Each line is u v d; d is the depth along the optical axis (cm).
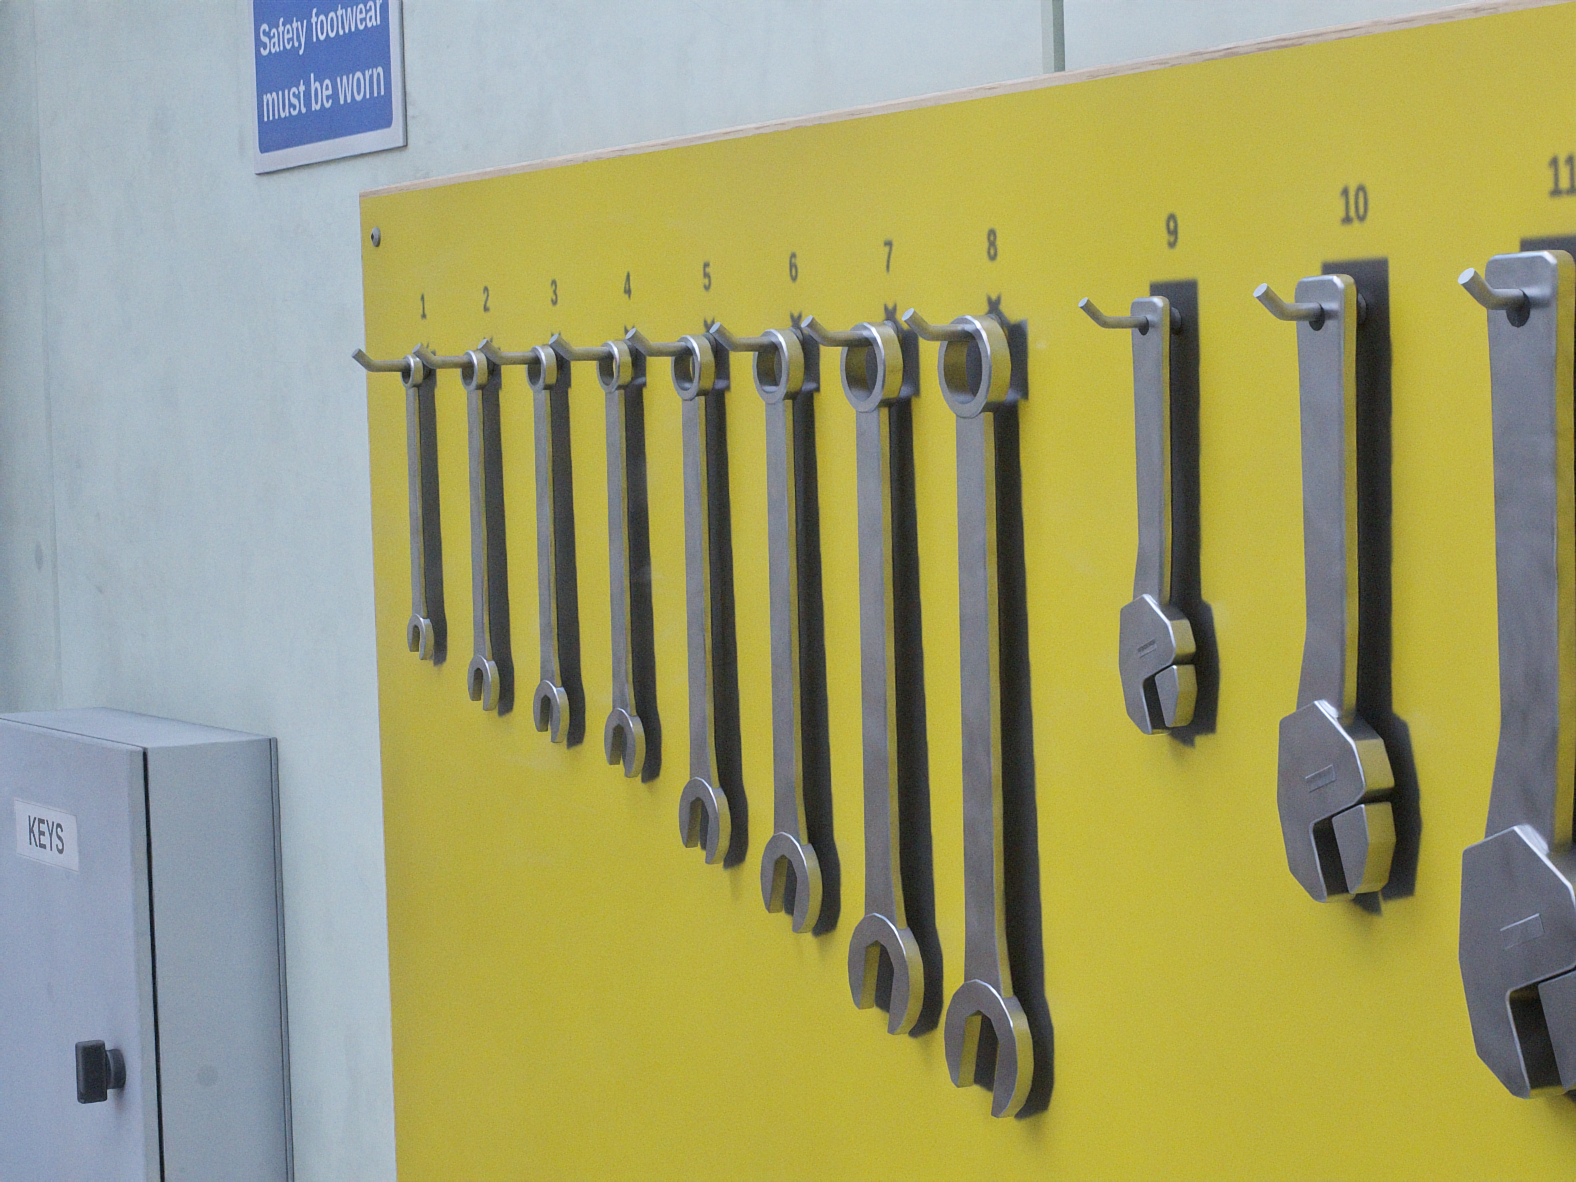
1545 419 107.7
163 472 222.9
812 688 150.4
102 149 229.6
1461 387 113.7
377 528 189.4
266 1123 208.9
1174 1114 129.3
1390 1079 118.6
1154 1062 130.2
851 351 143.9
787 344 148.5
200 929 206.7
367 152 192.1
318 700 202.8
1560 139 109.2
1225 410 124.5
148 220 222.9
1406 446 116.2
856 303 145.7
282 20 201.3
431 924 186.0
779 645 150.3
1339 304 116.4
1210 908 126.8
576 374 168.1
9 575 251.1
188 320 217.7
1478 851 110.8
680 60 161.7
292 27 200.1
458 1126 184.3
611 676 166.6
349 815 199.7
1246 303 123.2
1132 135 128.5
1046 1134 136.7
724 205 154.9
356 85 192.8
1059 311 133.1
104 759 207.8
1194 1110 128.2
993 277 136.8
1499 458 109.5
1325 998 121.3
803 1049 152.7
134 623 229.0
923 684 142.7
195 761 206.3
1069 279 132.4
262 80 204.4
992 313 137.0
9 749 223.4
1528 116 110.3
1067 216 132.3
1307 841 118.8
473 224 177.1
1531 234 110.5
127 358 227.6
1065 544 133.5
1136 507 129.4
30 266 243.5
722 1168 159.6
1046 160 133.3
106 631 233.8
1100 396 131.0
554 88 172.9
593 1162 170.8
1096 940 133.1
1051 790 135.2
